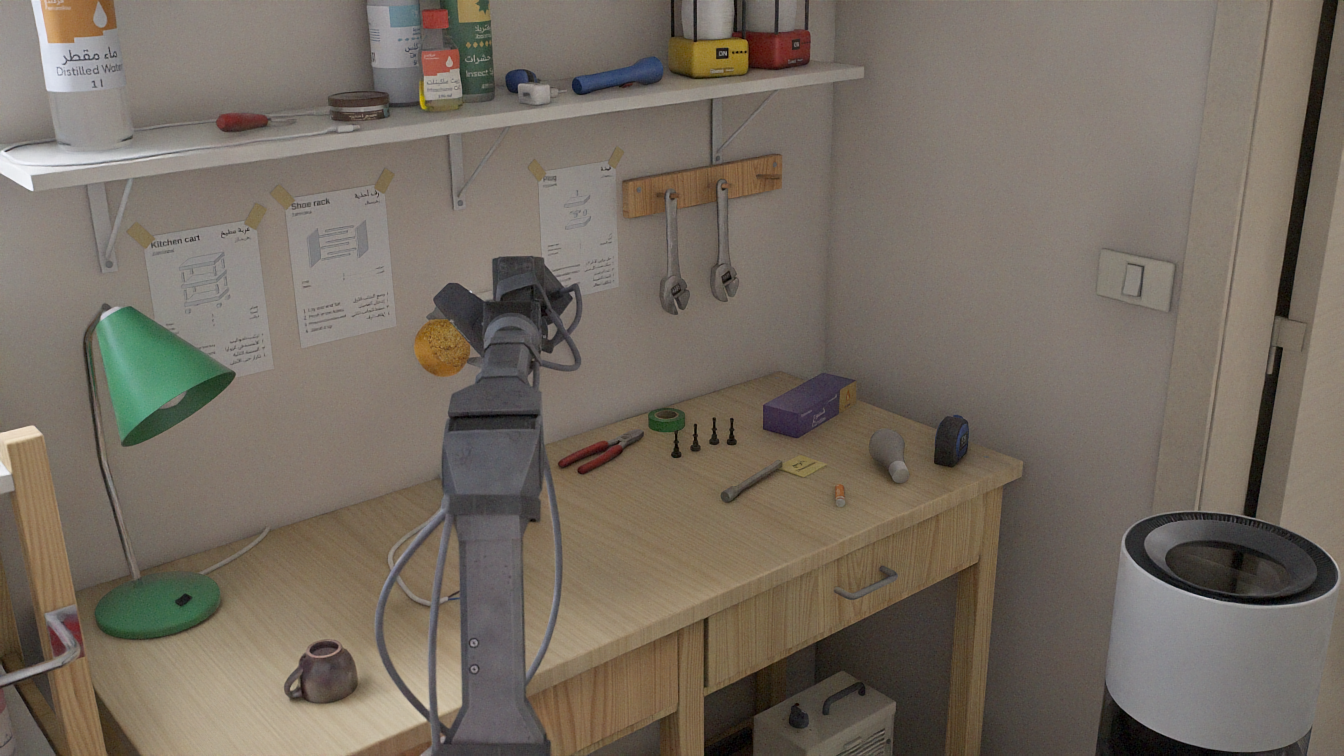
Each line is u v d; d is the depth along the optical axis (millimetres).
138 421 1435
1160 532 1594
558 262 2044
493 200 1939
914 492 1933
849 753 2229
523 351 1263
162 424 1559
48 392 1603
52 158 1403
